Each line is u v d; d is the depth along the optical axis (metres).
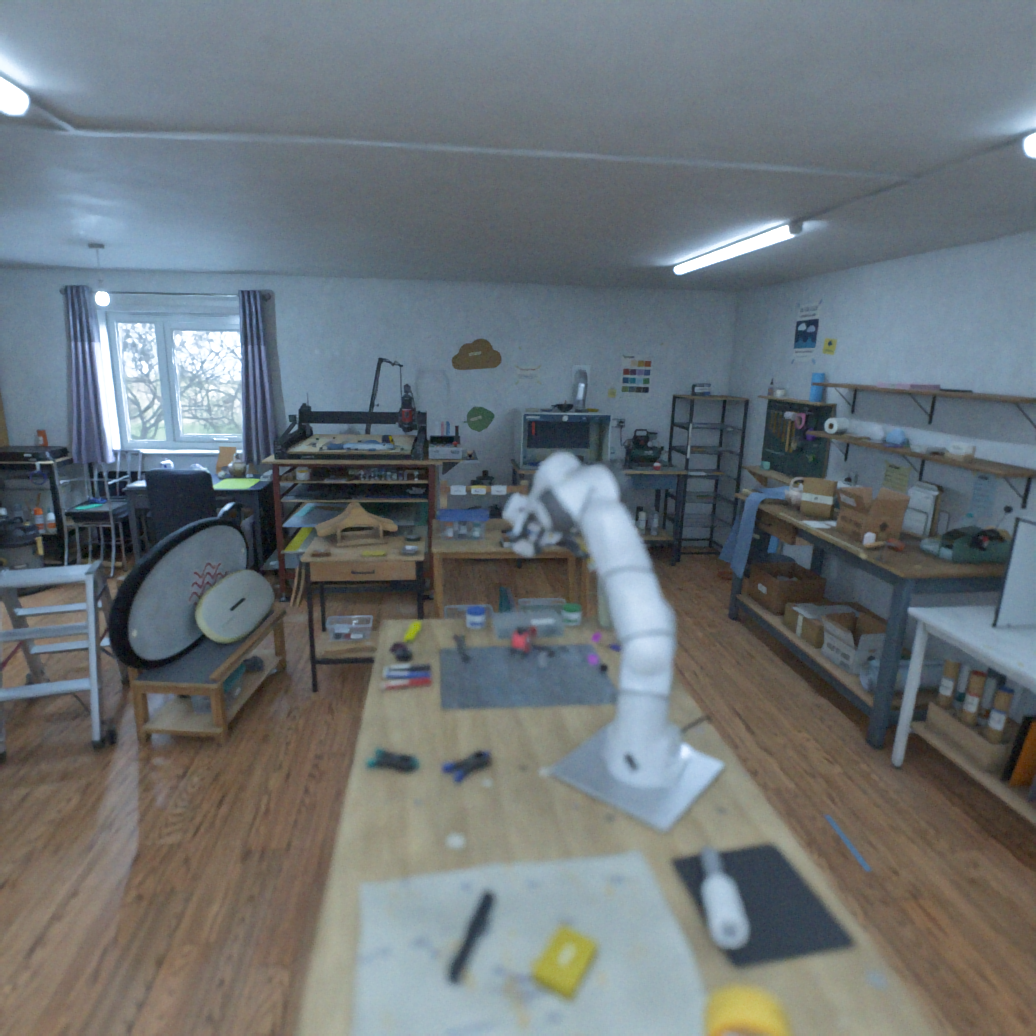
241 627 3.300
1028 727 2.389
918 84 1.444
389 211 2.906
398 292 5.543
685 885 1.150
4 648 3.876
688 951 1.022
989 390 3.159
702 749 1.566
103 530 5.717
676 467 5.705
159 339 5.571
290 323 5.513
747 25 1.215
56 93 1.602
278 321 5.499
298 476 4.561
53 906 2.085
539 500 1.398
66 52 1.377
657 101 1.593
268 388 5.471
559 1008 0.927
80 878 2.202
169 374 5.656
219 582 3.399
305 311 5.502
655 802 1.360
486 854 1.219
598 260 4.221
